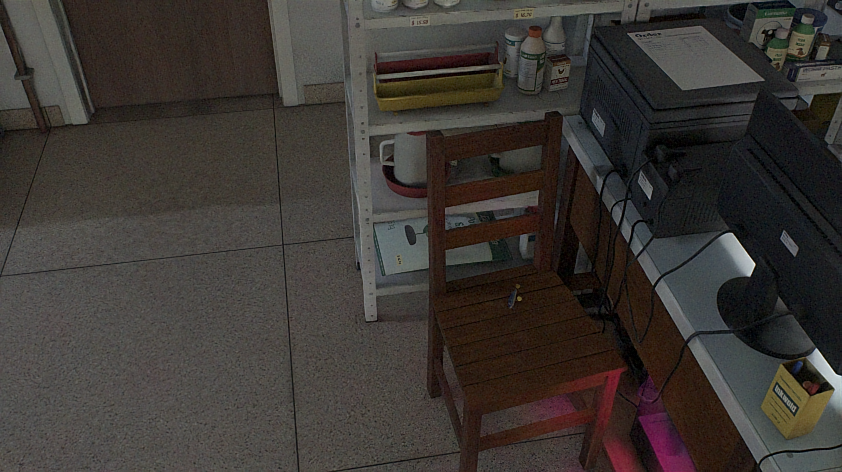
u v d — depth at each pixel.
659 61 1.858
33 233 2.937
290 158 3.332
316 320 2.603
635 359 2.371
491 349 1.917
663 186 1.684
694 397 1.614
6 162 3.292
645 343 1.829
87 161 3.303
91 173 3.236
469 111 2.166
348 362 2.464
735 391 1.441
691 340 1.561
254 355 2.483
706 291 1.644
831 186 1.331
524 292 2.074
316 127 3.523
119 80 3.555
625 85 1.843
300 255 2.853
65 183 3.181
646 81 1.783
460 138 1.835
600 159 2.018
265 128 3.513
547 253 2.103
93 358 2.468
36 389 2.372
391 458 2.195
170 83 3.610
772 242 1.470
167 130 3.494
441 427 2.277
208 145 3.403
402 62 2.275
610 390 1.944
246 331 2.562
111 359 2.466
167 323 2.587
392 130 2.131
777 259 1.459
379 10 1.932
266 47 3.582
